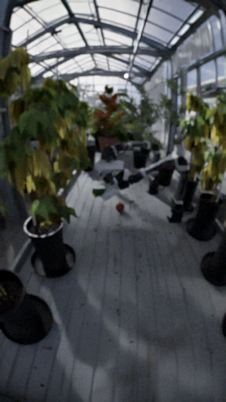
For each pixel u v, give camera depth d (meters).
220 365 0.206
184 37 2.177
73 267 0.686
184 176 0.834
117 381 0.250
